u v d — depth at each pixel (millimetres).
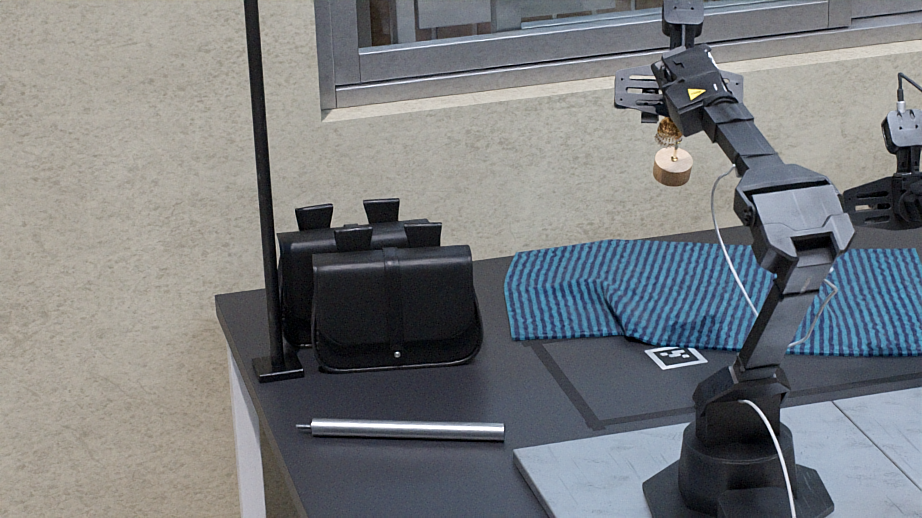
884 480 2493
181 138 3084
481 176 3231
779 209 2169
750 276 3114
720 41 3341
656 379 2810
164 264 3144
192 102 3069
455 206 3237
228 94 3080
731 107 2332
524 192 3260
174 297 3166
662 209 3334
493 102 3195
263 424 2781
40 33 2976
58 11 2972
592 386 2797
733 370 2359
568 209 3290
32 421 3173
